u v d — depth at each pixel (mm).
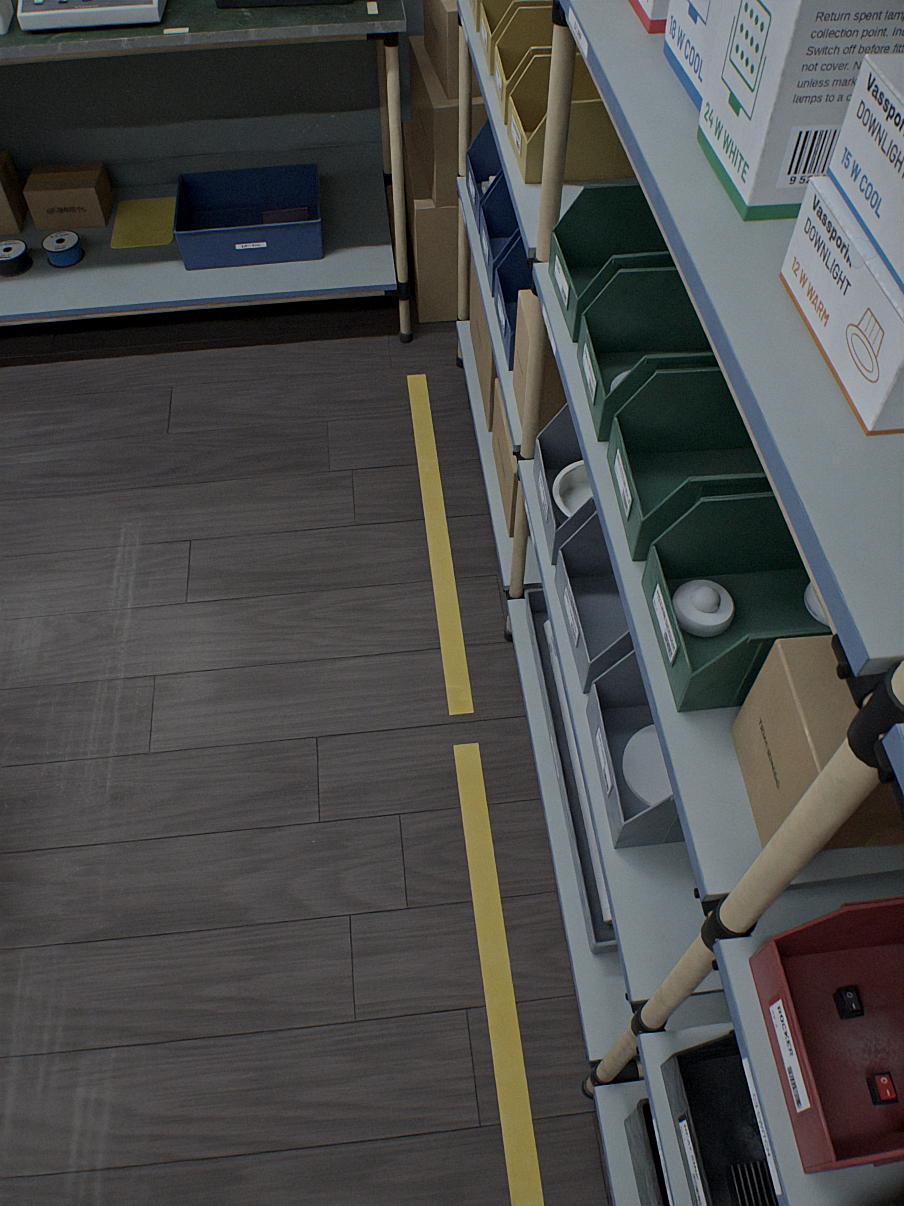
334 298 2455
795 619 899
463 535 2186
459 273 2298
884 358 515
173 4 1943
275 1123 1467
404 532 2191
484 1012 1568
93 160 2670
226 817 1775
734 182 680
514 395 1648
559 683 1733
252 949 1629
